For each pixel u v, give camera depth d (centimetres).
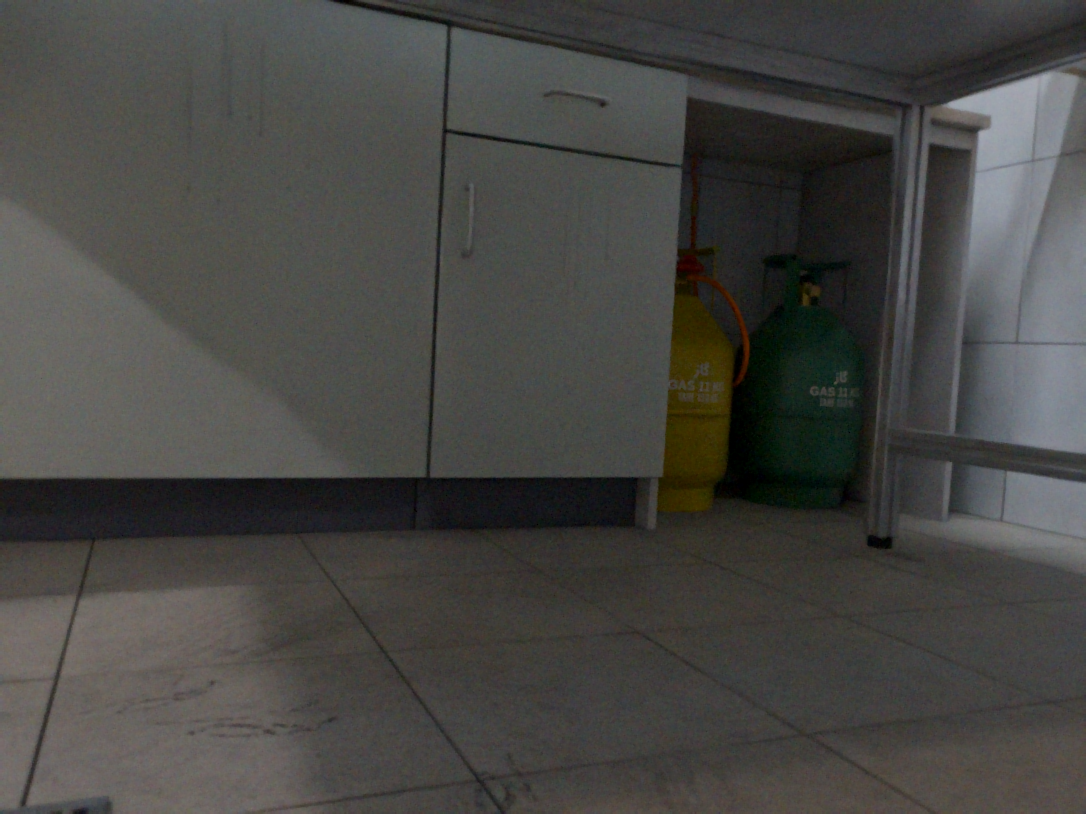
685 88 168.6
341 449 148.6
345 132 145.2
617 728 80.1
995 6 130.2
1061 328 197.4
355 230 146.9
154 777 66.7
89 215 132.0
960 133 197.8
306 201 143.7
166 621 103.0
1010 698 93.4
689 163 237.5
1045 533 196.9
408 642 100.1
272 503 151.7
